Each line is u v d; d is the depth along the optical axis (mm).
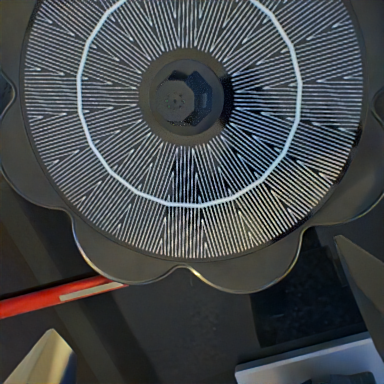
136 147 195
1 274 268
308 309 249
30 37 190
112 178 200
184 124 179
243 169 192
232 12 178
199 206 198
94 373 276
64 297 252
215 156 192
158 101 164
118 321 266
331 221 192
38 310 271
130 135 194
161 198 199
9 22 189
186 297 257
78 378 279
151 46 185
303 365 247
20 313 264
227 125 188
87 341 272
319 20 175
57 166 202
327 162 187
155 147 194
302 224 194
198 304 257
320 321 250
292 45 178
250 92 184
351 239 237
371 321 76
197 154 193
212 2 178
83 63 190
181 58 184
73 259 260
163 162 195
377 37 173
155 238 204
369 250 237
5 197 256
